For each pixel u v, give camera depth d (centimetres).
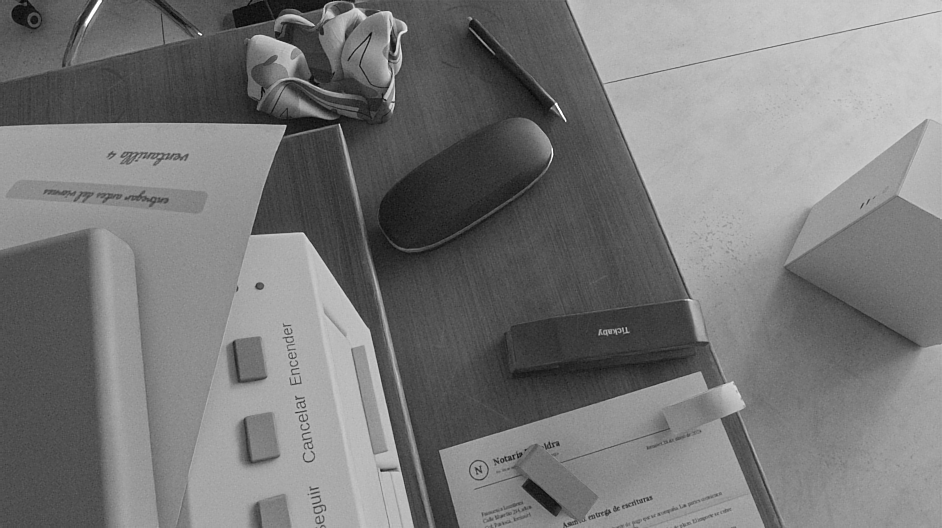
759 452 113.9
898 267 105.8
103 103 53.8
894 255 104.0
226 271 22.0
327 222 46.3
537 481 38.6
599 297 47.5
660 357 45.3
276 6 147.2
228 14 150.2
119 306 19.2
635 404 44.6
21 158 25.4
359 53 50.6
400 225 45.5
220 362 21.6
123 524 16.5
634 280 48.0
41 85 54.5
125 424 17.8
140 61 55.4
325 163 48.1
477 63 55.3
